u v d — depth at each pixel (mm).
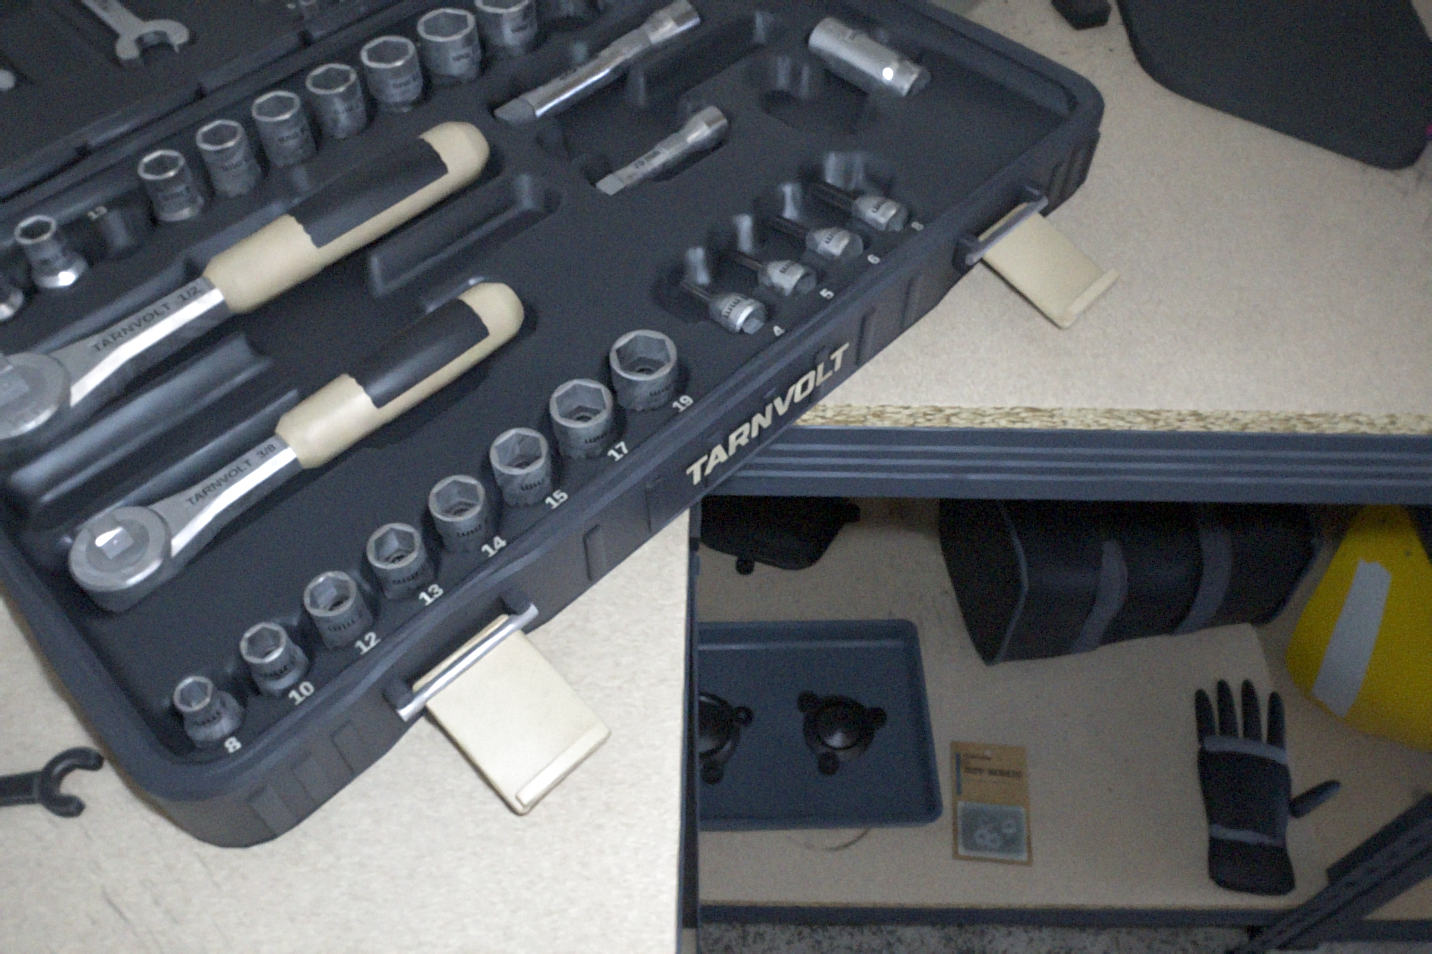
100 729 346
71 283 485
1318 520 1068
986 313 516
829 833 1091
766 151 534
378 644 362
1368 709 1206
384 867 367
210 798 335
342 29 570
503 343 469
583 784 384
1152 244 544
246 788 339
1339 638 1195
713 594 1249
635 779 385
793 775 1122
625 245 495
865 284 460
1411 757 1261
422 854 370
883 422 493
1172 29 630
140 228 516
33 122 556
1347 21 638
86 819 376
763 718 1158
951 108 554
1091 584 1069
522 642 385
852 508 1305
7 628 419
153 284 484
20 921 356
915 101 558
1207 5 646
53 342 465
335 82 546
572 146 561
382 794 382
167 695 368
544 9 622
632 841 373
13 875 364
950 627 1225
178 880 364
